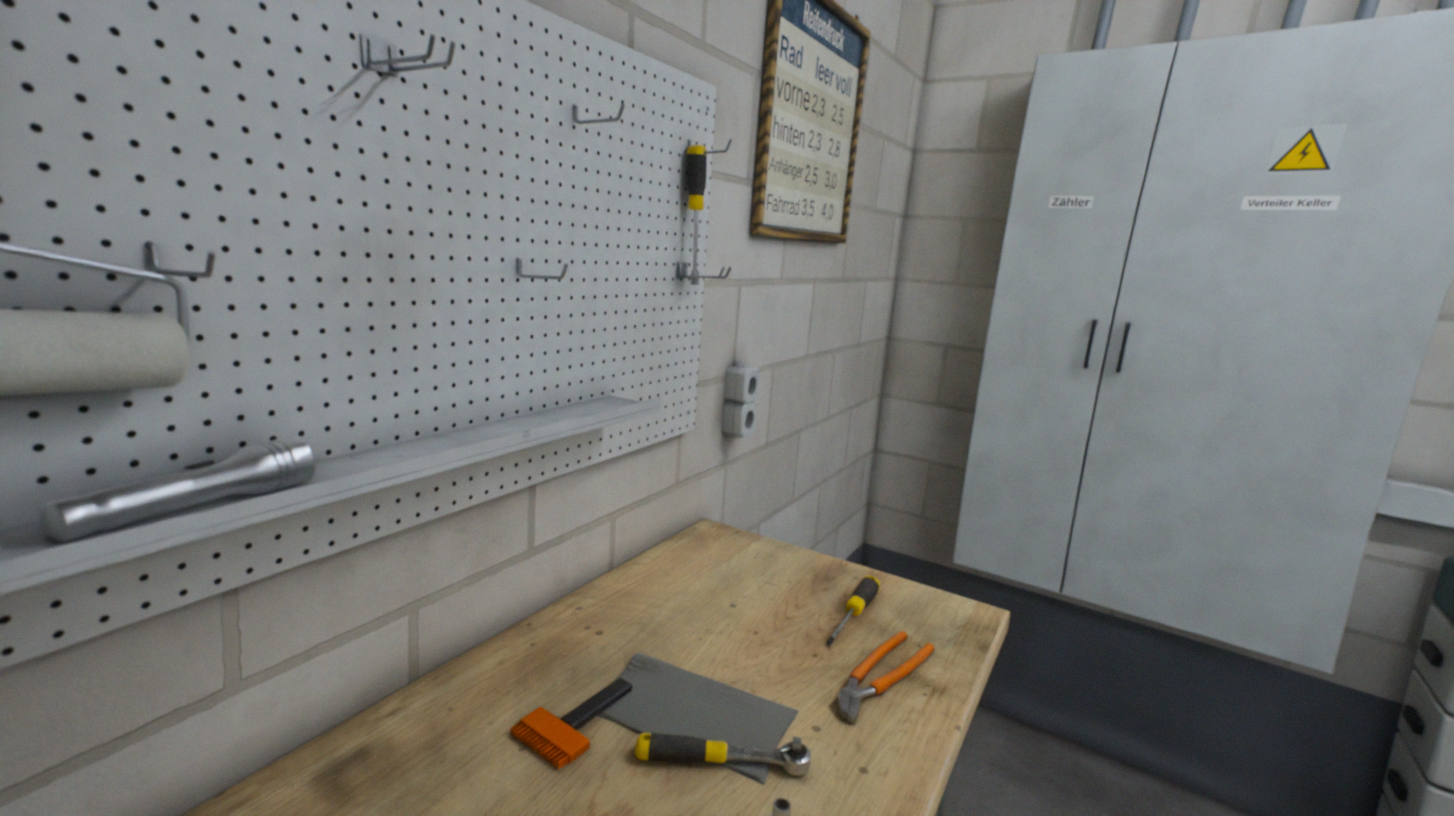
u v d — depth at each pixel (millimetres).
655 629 1100
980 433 2140
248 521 619
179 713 727
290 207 698
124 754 698
